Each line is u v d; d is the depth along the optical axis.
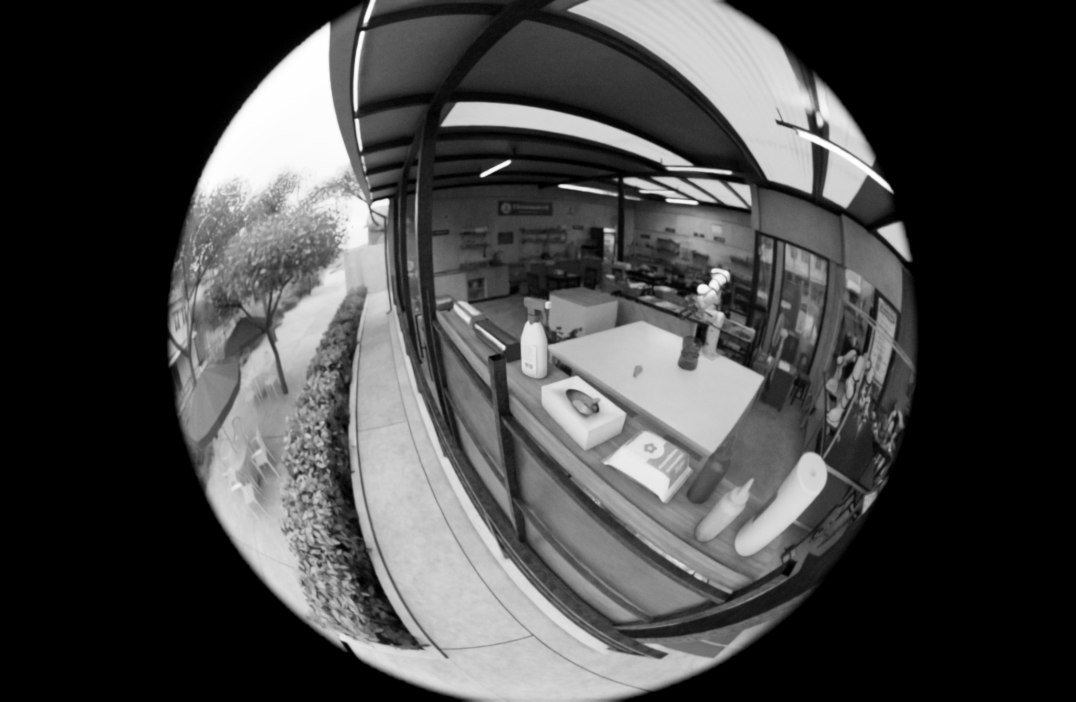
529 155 3.716
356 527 1.148
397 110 1.164
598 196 8.478
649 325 2.991
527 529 1.079
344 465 1.598
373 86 0.630
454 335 1.225
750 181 2.838
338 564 0.508
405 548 1.172
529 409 0.788
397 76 0.652
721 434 1.268
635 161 3.584
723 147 1.859
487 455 1.195
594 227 8.511
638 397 1.728
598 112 1.795
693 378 1.901
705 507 0.394
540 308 0.860
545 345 0.913
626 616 0.446
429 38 0.361
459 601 0.821
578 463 0.540
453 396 1.638
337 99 0.461
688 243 7.981
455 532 1.449
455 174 4.491
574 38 0.562
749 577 0.129
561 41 0.607
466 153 3.140
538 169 5.088
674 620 0.192
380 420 2.566
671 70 0.704
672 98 1.141
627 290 3.975
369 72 0.436
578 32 0.446
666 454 0.498
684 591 0.248
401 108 1.157
